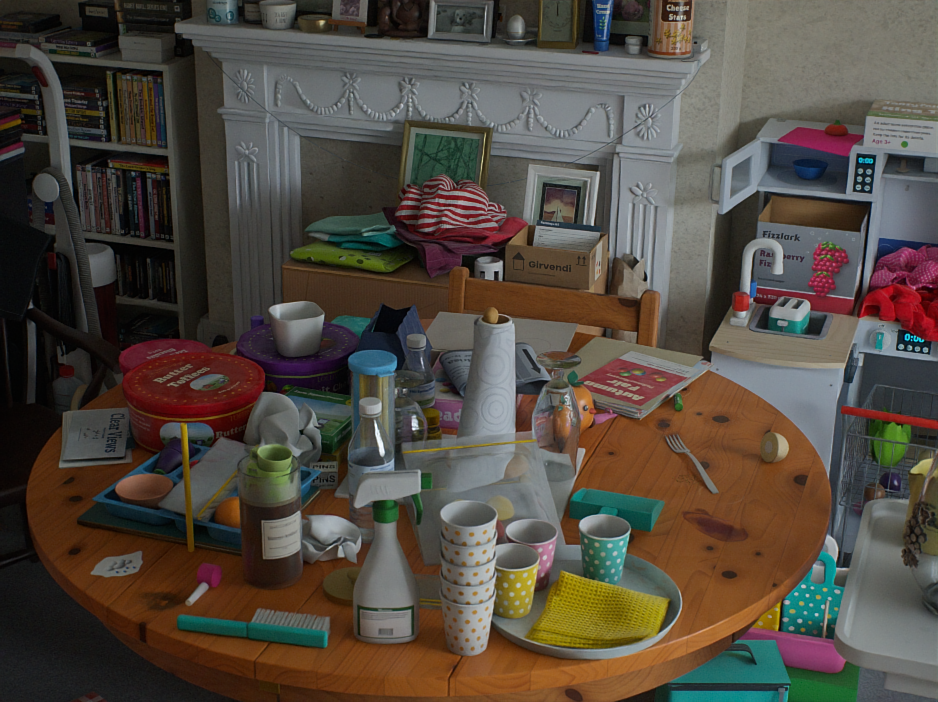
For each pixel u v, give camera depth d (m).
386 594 1.921
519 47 3.399
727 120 3.589
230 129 3.815
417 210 3.421
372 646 1.945
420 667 1.902
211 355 2.594
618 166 3.517
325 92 3.707
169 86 3.938
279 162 3.825
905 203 3.671
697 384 2.754
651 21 3.293
